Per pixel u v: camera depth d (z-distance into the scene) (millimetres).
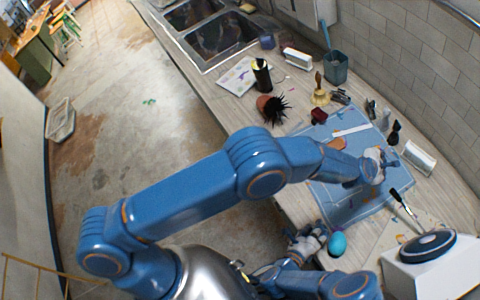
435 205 758
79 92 3419
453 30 489
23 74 5074
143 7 2094
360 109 1020
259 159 409
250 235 1837
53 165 2842
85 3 5968
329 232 842
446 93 656
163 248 638
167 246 642
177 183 445
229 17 1665
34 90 4200
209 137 2331
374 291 366
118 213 443
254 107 1170
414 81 778
